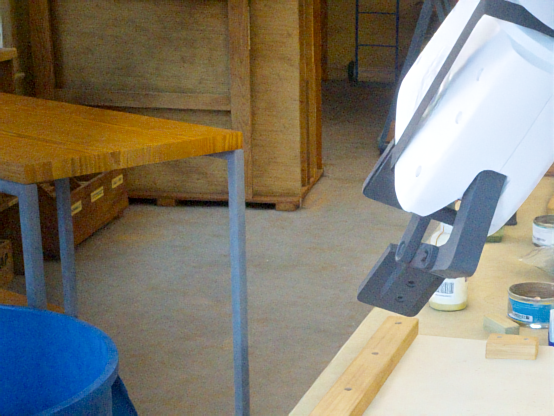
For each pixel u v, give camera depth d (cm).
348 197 631.7
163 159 225.8
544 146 50.9
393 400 135.2
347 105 950.1
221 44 576.7
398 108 58.2
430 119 53.1
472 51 50.9
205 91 585.7
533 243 210.5
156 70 582.7
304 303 454.0
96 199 530.5
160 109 590.0
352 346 157.3
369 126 855.1
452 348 152.5
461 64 51.6
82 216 513.5
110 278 477.1
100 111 259.6
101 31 576.6
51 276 477.1
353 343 158.4
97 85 586.7
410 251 55.3
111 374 166.5
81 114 254.9
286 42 575.1
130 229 552.6
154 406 353.9
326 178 676.8
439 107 52.5
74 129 236.8
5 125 238.8
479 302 177.5
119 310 438.8
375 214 596.7
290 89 583.7
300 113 612.2
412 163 53.5
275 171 599.7
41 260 209.0
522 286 172.9
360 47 1093.5
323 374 147.2
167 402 357.1
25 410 197.9
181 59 580.2
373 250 530.8
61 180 274.8
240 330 252.6
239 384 257.0
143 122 247.5
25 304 291.5
